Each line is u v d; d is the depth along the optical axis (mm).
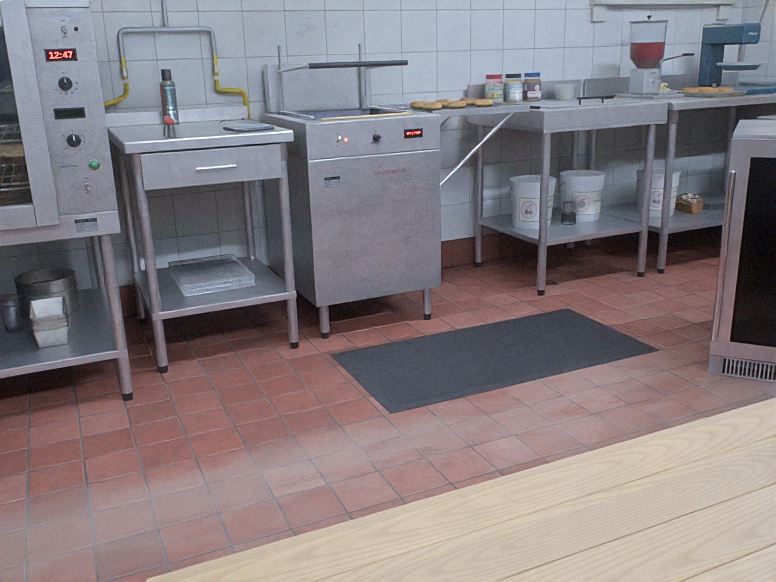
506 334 3213
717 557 410
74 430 2504
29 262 3354
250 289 3122
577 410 2534
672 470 495
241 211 3690
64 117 2356
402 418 2517
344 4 3638
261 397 2706
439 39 3887
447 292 3822
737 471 492
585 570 403
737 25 4098
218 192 3620
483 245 4326
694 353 2970
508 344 3103
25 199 2723
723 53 4332
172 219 3563
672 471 494
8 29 2198
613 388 2688
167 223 3558
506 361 2934
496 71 4072
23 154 2996
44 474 2241
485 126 4131
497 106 3574
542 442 2334
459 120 4055
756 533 429
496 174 4239
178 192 3542
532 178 3946
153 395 2747
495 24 3997
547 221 3623
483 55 4015
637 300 3613
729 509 452
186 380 2869
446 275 4113
